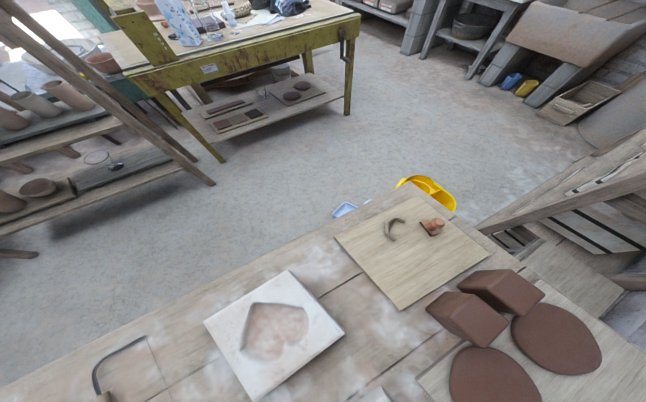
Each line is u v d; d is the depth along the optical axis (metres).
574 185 0.973
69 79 0.731
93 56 1.382
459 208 1.439
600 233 0.740
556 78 1.724
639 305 0.616
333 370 0.360
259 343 0.361
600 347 0.359
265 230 1.381
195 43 1.028
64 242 1.363
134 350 0.379
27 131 0.863
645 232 0.654
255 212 1.451
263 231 1.378
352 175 1.598
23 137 0.862
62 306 1.170
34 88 1.370
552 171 1.585
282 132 1.852
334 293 0.421
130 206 1.493
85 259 1.304
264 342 0.362
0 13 0.570
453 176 1.577
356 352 0.372
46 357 1.053
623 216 0.683
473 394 0.319
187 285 1.215
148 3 1.315
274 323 0.378
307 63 1.868
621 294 0.636
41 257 1.315
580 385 0.334
